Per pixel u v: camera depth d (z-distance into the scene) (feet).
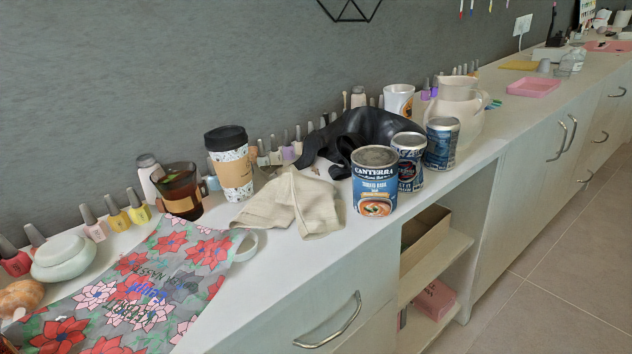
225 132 2.154
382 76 3.679
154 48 2.169
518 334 3.746
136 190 2.401
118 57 2.062
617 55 4.722
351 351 2.242
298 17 2.763
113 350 1.367
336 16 3.006
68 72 1.935
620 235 4.944
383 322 2.415
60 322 1.481
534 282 4.339
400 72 3.855
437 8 3.888
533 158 3.385
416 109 3.577
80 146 2.094
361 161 1.883
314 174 2.517
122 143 2.239
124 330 1.446
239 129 2.178
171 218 2.052
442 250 3.178
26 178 1.980
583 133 4.390
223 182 2.182
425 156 2.428
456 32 4.302
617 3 8.226
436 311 3.529
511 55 5.390
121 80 2.113
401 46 3.711
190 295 1.581
